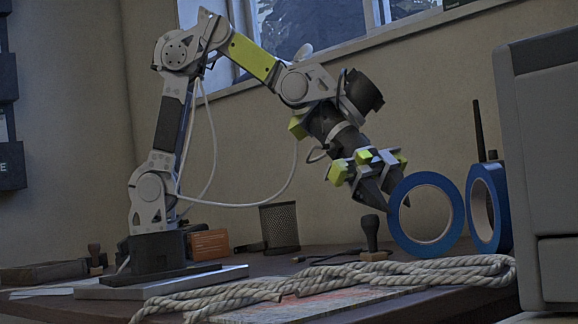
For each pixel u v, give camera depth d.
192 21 2.227
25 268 1.690
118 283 1.168
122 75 2.477
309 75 1.289
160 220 1.296
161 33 2.285
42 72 2.309
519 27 1.305
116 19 2.481
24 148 2.253
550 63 0.715
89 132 2.389
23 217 2.232
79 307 1.131
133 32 2.428
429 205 1.502
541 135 0.728
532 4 1.280
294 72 1.217
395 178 1.197
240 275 1.249
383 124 1.585
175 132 1.234
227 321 0.806
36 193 2.264
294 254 1.582
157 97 2.330
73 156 2.349
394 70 1.549
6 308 1.380
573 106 0.697
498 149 1.362
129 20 2.445
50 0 2.344
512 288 0.873
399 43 1.533
